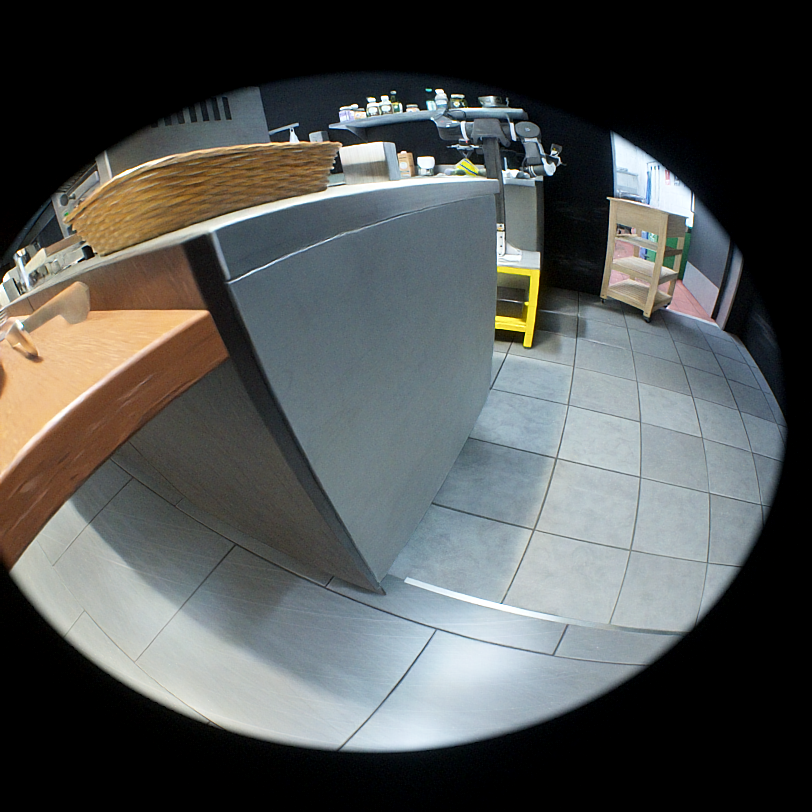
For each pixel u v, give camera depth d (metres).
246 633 0.693
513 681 0.518
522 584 0.735
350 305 0.290
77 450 0.124
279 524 0.516
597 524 0.824
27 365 0.183
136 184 0.178
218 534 0.957
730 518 0.680
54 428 0.112
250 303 0.197
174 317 0.174
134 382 0.146
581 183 1.431
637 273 1.519
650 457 0.961
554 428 1.138
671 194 2.412
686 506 0.779
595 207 1.519
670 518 0.767
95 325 0.208
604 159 1.203
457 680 0.550
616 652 0.501
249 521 0.642
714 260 1.483
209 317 0.175
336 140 1.814
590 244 1.746
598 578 0.694
